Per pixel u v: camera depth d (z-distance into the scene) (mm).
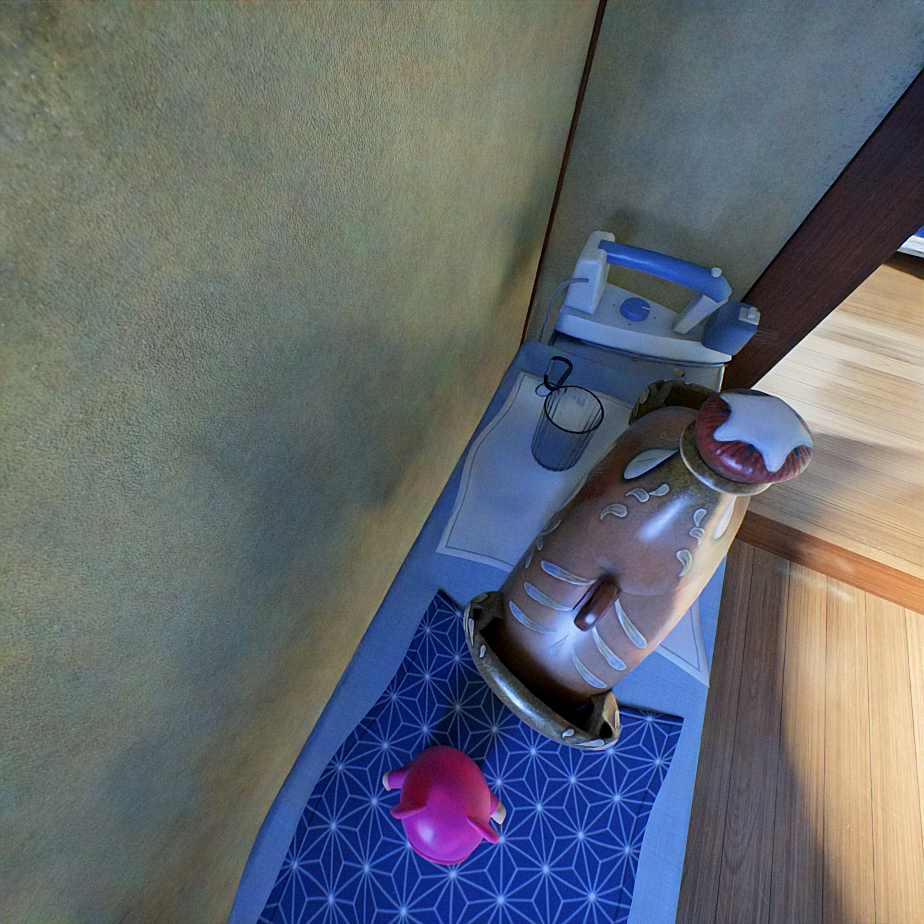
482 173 388
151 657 230
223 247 171
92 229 127
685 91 548
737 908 877
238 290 186
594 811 354
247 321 198
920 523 1328
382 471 461
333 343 272
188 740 303
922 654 1133
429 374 478
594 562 203
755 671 1104
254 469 248
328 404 297
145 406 167
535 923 319
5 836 187
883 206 545
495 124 372
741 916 871
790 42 477
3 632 150
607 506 210
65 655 178
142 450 173
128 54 119
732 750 1016
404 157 263
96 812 239
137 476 176
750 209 617
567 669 211
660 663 413
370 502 466
